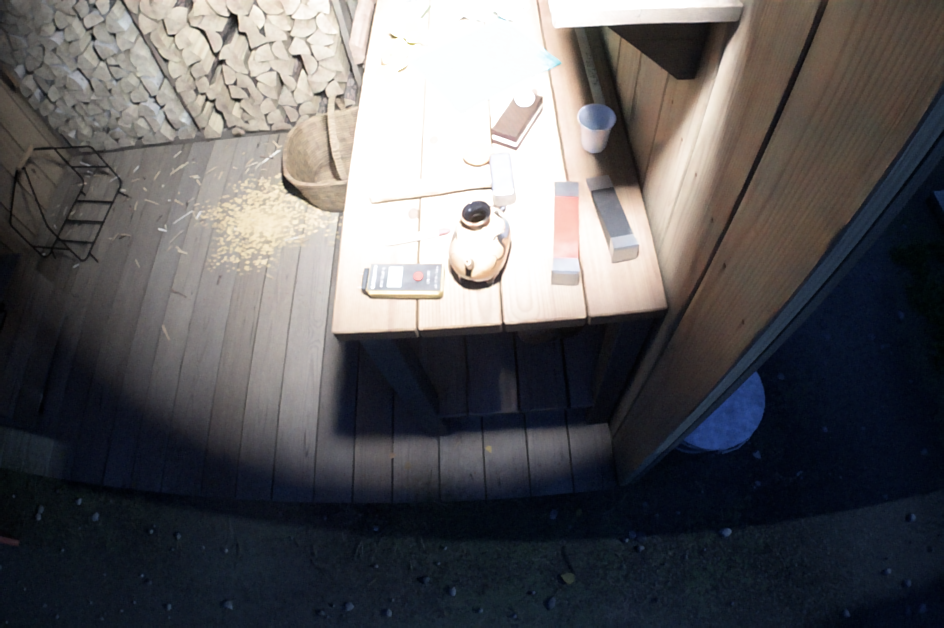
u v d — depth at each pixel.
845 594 1.203
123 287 1.862
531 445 1.532
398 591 1.290
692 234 0.750
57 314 1.703
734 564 1.295
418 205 1.013
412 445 1.538
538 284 0.909
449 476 1.483
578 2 0.520
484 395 1.411
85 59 1.818
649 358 1.037
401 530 1.391
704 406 0.761
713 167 0.654
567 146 1.083
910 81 0.296
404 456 1.518
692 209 0.744
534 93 1.174
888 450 1.437
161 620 1.191
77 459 1.463
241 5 1.742
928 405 1.504
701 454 1.491
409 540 1.375
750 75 0.528
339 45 1.994
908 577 1.200
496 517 1.411
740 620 1.200
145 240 1.989
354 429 1.569
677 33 0.628
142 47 1.853
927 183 2.036
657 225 0.932
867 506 1.345
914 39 0.287
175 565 1.295
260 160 2.215
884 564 1.235
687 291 0.785
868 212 0.365
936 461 1.393
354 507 1.429
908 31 0.292
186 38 1.807
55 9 1.647
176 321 1.781
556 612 1.251
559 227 0.944
